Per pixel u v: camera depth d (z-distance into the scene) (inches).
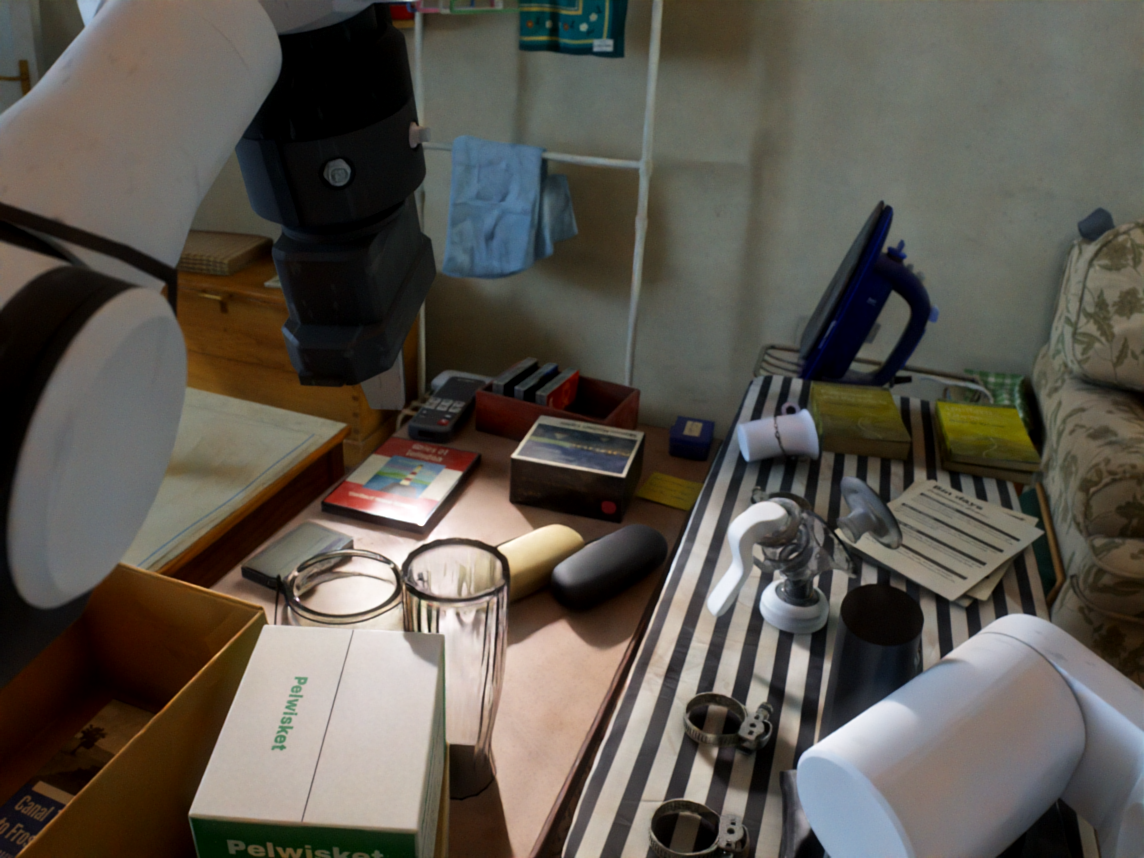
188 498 43.98
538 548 38.54
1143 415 69.96
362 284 17.00
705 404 106.21
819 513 40.36
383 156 15.98
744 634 32.51
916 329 54.16
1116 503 61.89
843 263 55.67
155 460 9.19
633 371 108.17
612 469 42.97
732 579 31.61
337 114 15.11
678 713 28.84
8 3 115.59
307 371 17.61
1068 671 12.98
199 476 45.99
